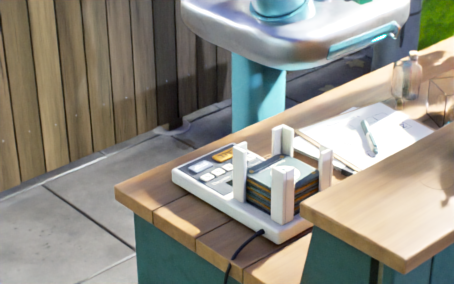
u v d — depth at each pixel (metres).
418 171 1.363
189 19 2.374
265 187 1.515
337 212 1.269
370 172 1.362
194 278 1.613
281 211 1.488
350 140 1.779
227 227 1.551
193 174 1.641
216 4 2.324
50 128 3.411
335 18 2.236
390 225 1.241
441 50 2.194
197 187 1.615
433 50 2.194
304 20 2.211
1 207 3.364
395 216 1.260
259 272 1.442
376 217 1.258
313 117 1.897
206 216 1.580
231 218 1.574
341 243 1.293
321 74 4.351
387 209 1.275
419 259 1.196
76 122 3.482
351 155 1.728
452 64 2.123
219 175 1.634
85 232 3.222
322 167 1.519
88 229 3.238
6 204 3.382
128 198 1.643
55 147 3.458
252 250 1.493
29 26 3.204
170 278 1.675
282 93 2.649
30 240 3.182
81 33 3.355
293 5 2.187
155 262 1.696
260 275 1.435
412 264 1.188
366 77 2.064
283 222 1.498
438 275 1.326
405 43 4.160
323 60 2.223
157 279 1.711
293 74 4.353
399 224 1.243
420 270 1.283
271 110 2.637
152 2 3.539
